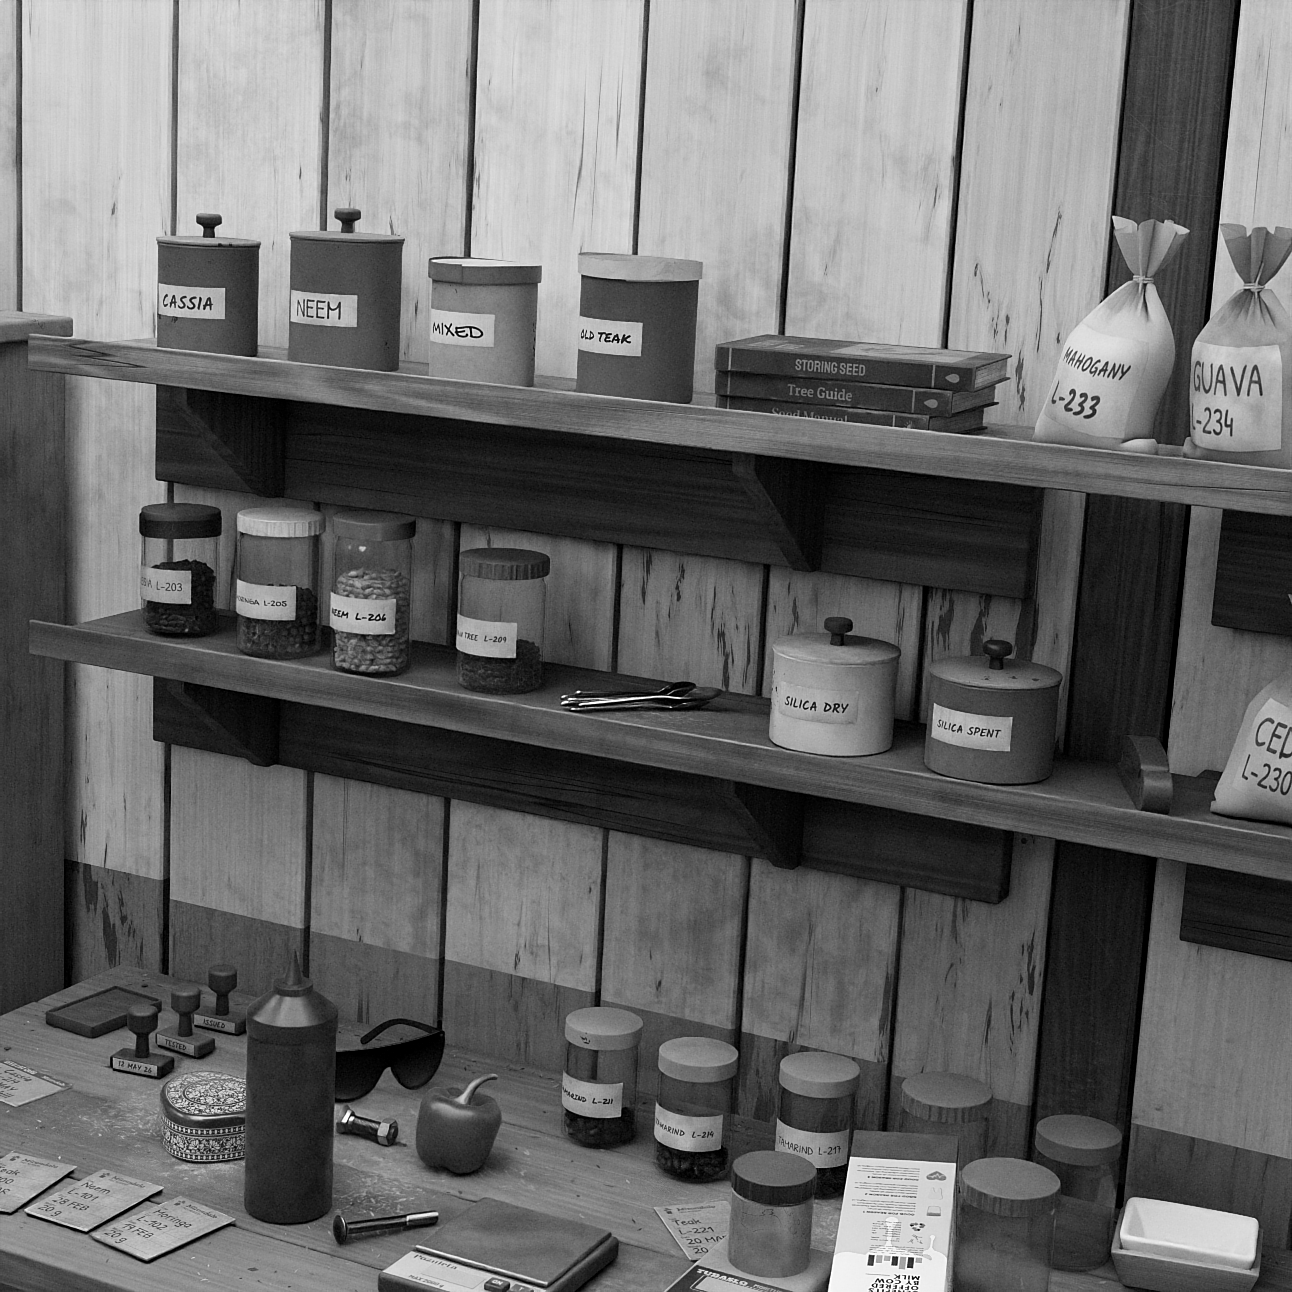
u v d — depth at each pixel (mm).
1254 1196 2253
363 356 2355
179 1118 2262
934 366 2057
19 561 2651
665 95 2339
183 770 2737
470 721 2273
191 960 2777
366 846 2641
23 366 2613
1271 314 1973
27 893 2740
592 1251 2079
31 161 2694
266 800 2692
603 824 2462
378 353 2364
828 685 2160
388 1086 2468
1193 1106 2265
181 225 2617
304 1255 2098
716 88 2314
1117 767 2166
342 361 2351
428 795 2594
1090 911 2280
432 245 2482
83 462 2730
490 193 2442
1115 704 2237
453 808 2582
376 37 2472
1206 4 2098
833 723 2166
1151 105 2133
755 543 2335
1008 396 2234
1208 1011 2243
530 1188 2252
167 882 2788
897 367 2069
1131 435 2028
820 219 2288
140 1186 2202
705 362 2366
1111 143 2154
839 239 2283
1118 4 2131
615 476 2391
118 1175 2222
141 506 2703
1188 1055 2259
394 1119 2331
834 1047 2424
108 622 2570
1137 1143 2296
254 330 2454
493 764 2510
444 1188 2242
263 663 2369
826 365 2090
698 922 2470
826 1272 2028
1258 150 2098
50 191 2689
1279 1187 2240
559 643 2491
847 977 2405
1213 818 2041
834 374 2089
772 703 2211
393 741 2561
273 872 2704
